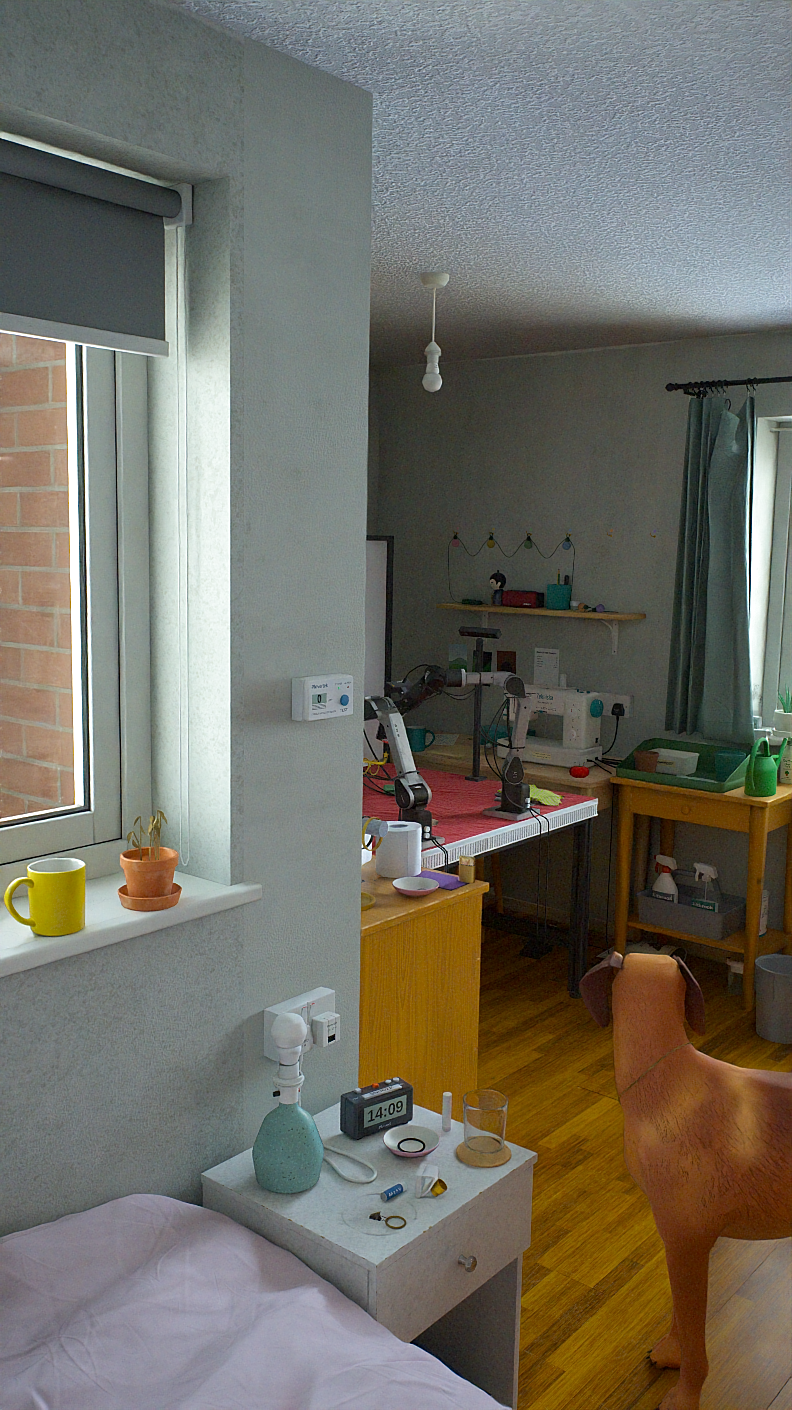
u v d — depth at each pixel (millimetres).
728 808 4135
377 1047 2381
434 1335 2249
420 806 3473
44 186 1736
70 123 1620
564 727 4572
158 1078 1920
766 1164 2123
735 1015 4122
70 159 1728
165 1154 1949
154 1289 1655
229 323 1872
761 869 4092
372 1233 1831
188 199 1881
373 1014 2360
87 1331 1561
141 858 1870
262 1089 2110
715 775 4423
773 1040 3907
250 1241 1839
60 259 1766
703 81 1982
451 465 5236
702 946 4680
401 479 5419
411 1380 1513
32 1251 1694
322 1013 2159
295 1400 1486
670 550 4619
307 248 1983
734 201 2673
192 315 1923
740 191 2596
